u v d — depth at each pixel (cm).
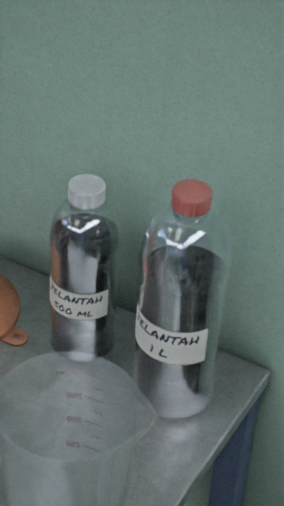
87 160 117.9
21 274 129.4
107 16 106.9
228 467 126.1
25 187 124.6
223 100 105.5
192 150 110.4
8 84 117.7
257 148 106.5
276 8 97.7
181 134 110.0
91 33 108.9
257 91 103.1
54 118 117.1
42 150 120.3
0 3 112.5
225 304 119.0
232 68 103.1
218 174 110.4
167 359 108.8
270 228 110.7
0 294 122.5
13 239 130.0
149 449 111.1
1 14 113.2
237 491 128.3
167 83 107.6
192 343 107.5
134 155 114.4
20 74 116.2
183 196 100.6
